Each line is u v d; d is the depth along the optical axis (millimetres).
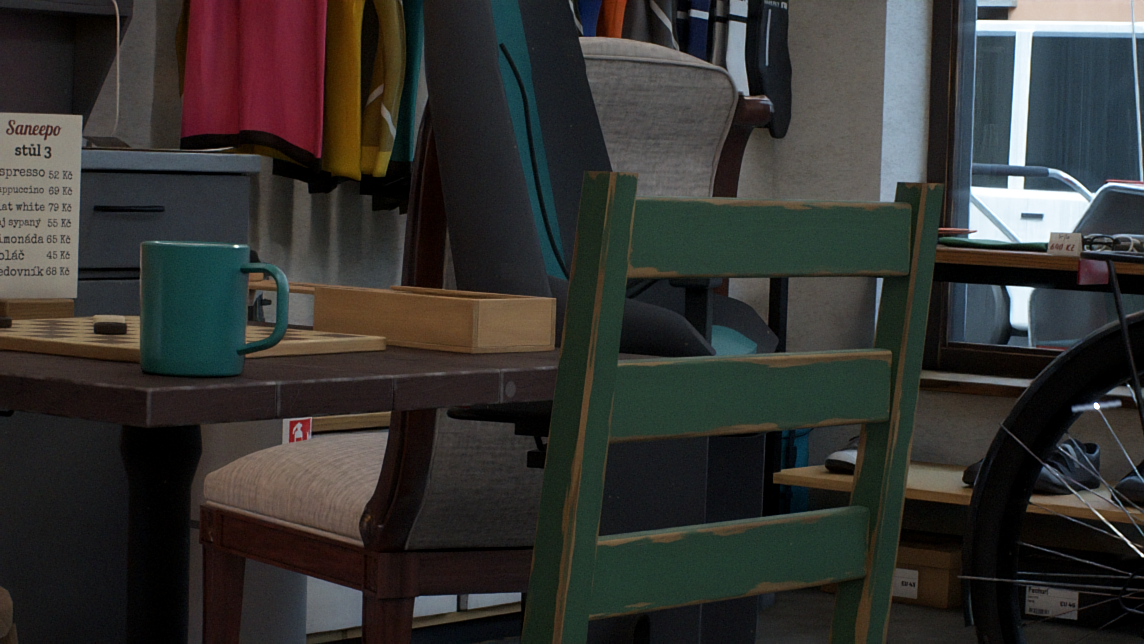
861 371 2095
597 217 1842
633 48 3540
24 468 4308
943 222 6621
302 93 4828
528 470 3648
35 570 4338
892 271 2095
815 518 2087
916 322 2125
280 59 4827
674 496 3086
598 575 1903
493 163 3097
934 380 6381
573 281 1856
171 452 2378
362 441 3987
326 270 5490
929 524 6432
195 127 4957
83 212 4371
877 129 6494
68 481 4382
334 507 3762
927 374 6502
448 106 3126
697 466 3076
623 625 3039
